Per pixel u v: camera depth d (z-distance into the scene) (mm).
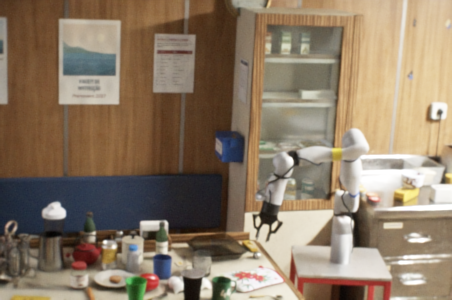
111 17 4188
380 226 4168
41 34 4125
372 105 4649
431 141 4792
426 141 4784
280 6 4384
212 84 4397
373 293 4117
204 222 4524
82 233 3803
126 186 4369
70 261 3651
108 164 4366
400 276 4267
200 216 4510
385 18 4542
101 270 3572
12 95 4163
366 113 4651
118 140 4348
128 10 4199
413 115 4724
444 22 4632
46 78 4183
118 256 3736
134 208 4409
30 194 4257
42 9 4098
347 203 3795
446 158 4611
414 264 4269
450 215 4222
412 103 4705
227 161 4226
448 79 4723
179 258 3750
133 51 4255
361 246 4267
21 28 4095
